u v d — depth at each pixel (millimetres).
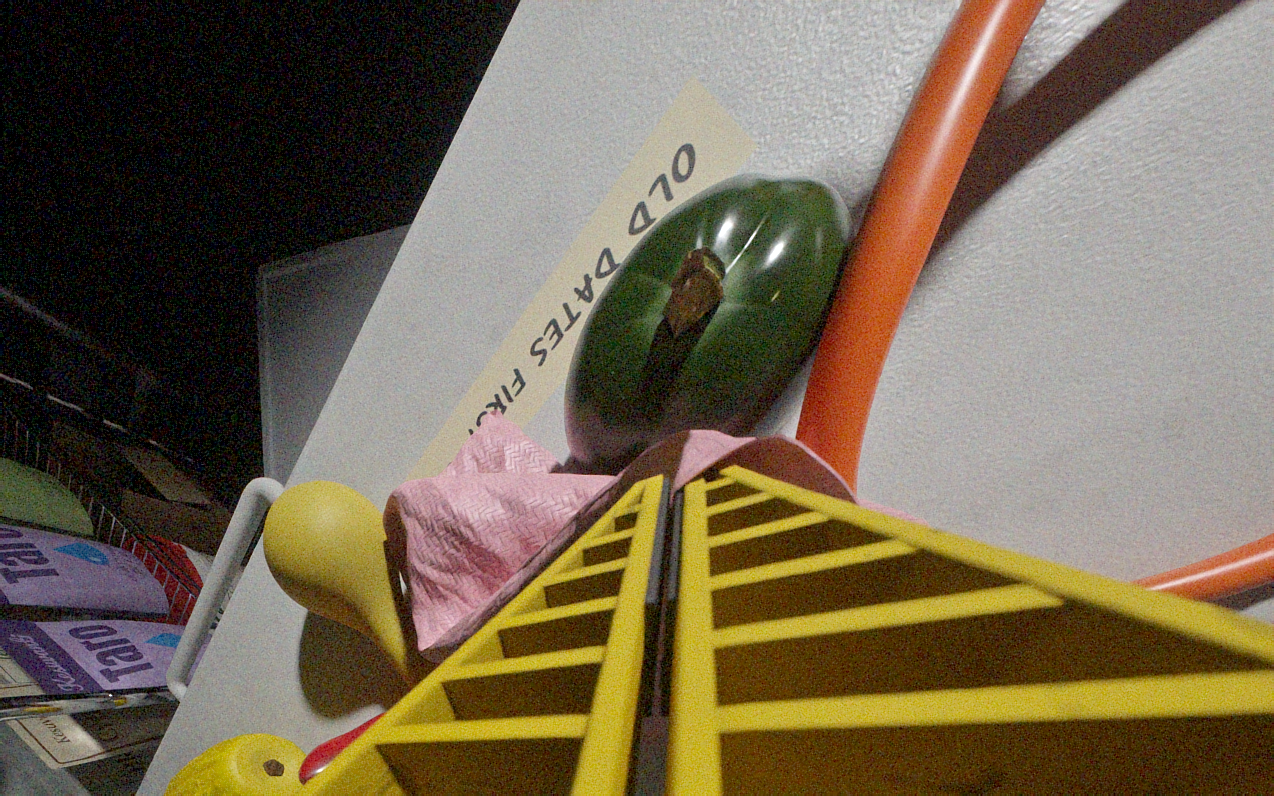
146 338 1112
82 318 900
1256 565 133
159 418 1196
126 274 1064
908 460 164
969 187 136
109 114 931
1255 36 111
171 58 843
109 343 844
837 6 133
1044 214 133
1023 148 130
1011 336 144
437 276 202
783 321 121
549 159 171
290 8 742
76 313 901
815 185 113
